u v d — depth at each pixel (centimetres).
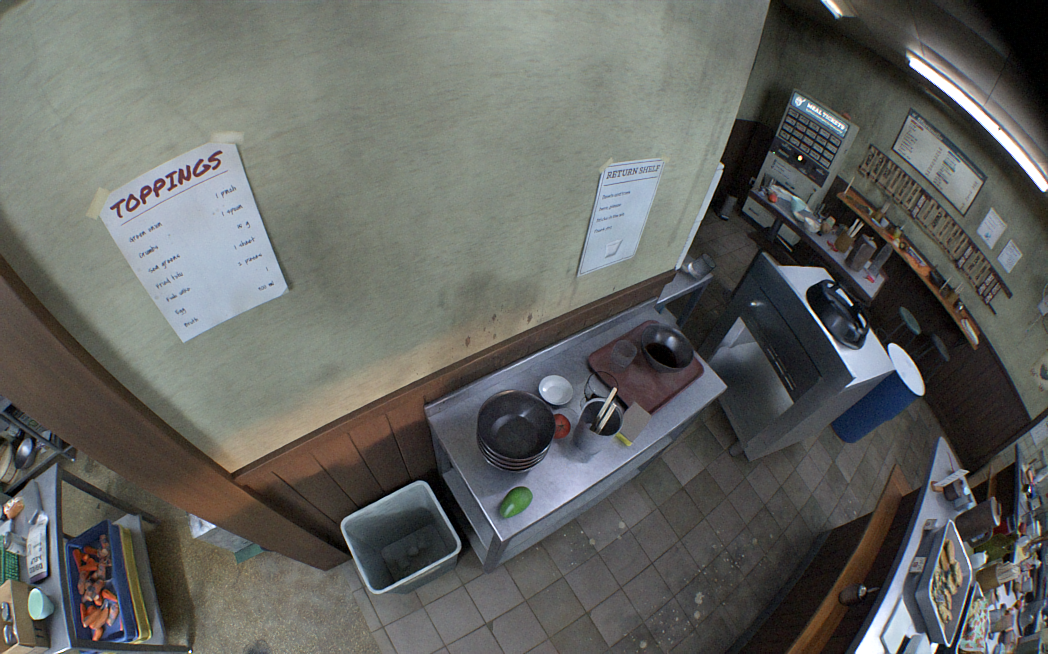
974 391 136.8
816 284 129.6
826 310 117.4
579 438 93.2
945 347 155.4
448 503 162.1
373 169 44.0
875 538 94.7
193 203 34.3
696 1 32.7
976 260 98.8
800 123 189.0
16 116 12.5
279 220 43.0
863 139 155.7
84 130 19.7
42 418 36.4
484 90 40.5
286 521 103.9
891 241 169.4
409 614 154.3
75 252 28.5
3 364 27.1
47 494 98.4
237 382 60.4
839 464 176.5
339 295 58.5
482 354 91.9
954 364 155.1
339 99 33.9
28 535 86.1
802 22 126.8
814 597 111.7
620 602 152.7
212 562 163.4
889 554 83.3
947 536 58.3
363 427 92.7
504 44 35.3
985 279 95.5
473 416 102.1
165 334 45.3
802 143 199.7
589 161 59.0
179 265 39.1
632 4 32.9
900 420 189.3
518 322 90.9
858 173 180.7
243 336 54.1
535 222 66.4
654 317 119.0
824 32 116.0
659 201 77.5
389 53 31.5
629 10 33.8
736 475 178.7
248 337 54.8
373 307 64.5
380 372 79.6
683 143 63.6
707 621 144.0
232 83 26.2
